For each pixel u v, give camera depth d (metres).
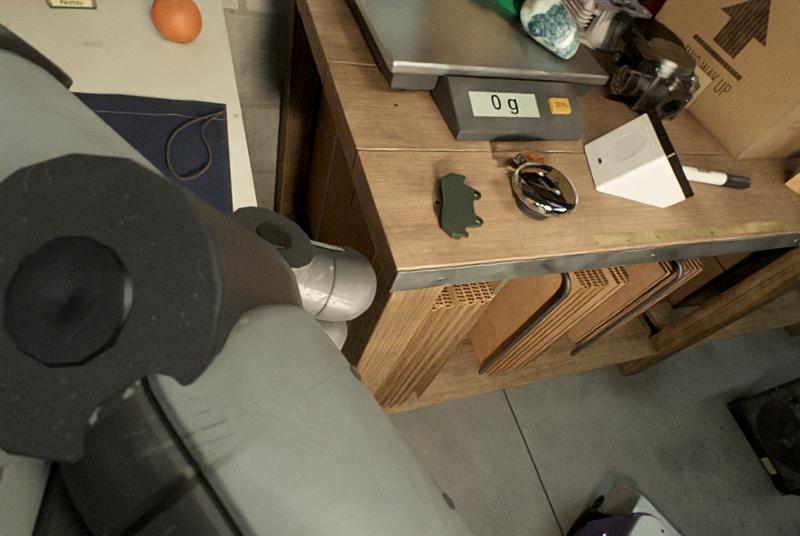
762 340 1.839
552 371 1.268
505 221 0.483
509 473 1.247
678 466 1.405
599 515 1.162
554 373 1.266
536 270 0.489
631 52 0.664
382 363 0.717
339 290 0.132
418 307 0.574
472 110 0.533
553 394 1.427
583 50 0.654
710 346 1.738
